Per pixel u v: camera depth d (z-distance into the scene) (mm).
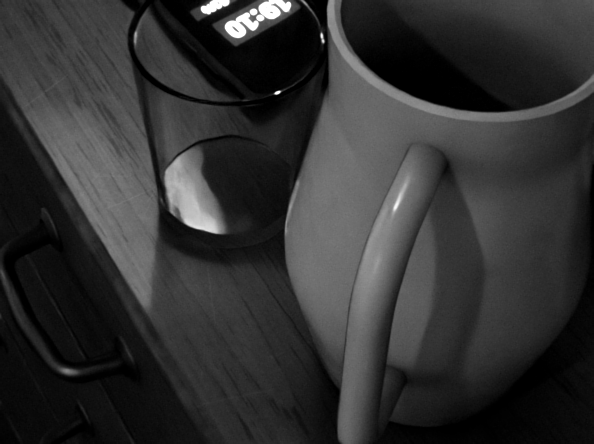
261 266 572
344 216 448
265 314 555
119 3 677
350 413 421
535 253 444
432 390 483
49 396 923
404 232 386
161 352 542
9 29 662
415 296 449
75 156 608
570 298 474
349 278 458
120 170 604
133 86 638
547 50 466
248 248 578
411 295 449
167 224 584
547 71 473
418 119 401
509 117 396
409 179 397
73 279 701
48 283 777
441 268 440
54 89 635
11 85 636
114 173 602
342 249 455
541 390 536
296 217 481
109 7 674
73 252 677
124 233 580
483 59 491
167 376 539
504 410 529
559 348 550
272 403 528
